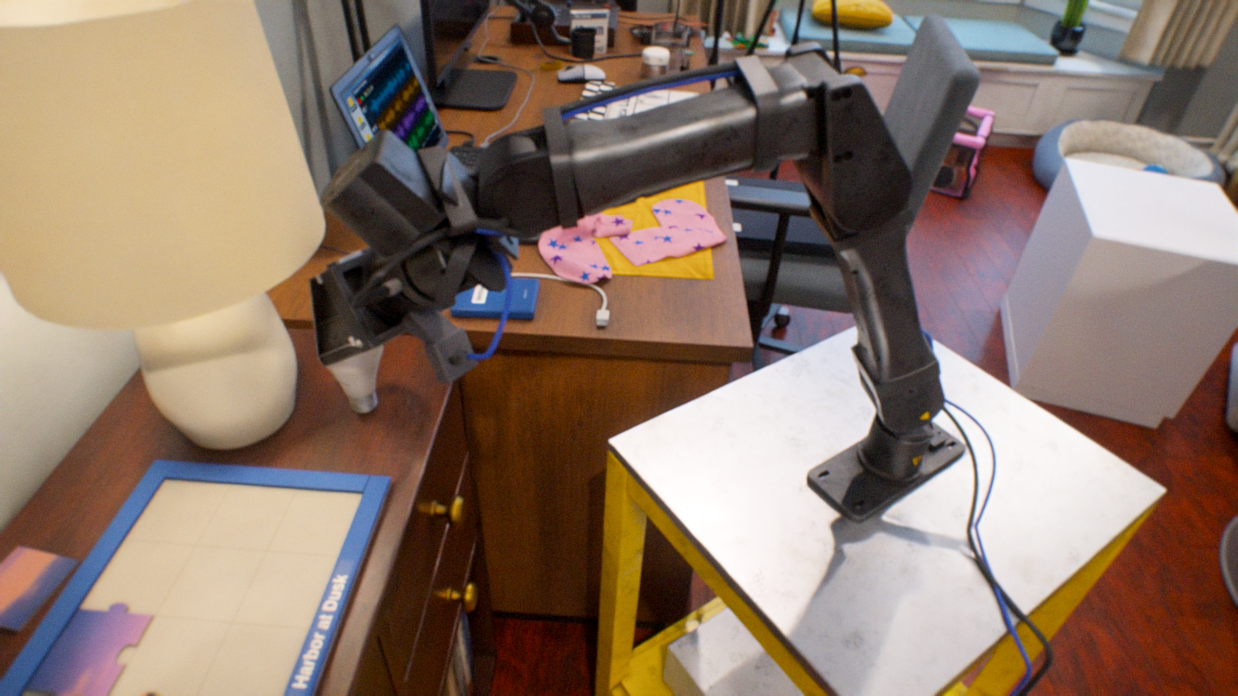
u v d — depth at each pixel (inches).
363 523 24.11
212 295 20.46
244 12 19.33
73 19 22.08
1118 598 59.18
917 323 25.09
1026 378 77.01
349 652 20.92
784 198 54.13
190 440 26.77
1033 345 75.76
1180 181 76.17
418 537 27.40
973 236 106.06
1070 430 33.38
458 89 62.29
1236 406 73.46
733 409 33.77
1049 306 73.69
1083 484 30.80
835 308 61.70
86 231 18.29
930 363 26.15
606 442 42.25
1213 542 63.89
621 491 32.60
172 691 19.64
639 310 38.66
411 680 27.53
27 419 25.41
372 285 20.16
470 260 21.18
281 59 42.31
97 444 26.79
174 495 24.88
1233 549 61.15
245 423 25.92
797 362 36.60
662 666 44.68
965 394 35.12
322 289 23.91
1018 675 39.52
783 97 19.26
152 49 17.03
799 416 33.54
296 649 20.75
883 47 123.08
